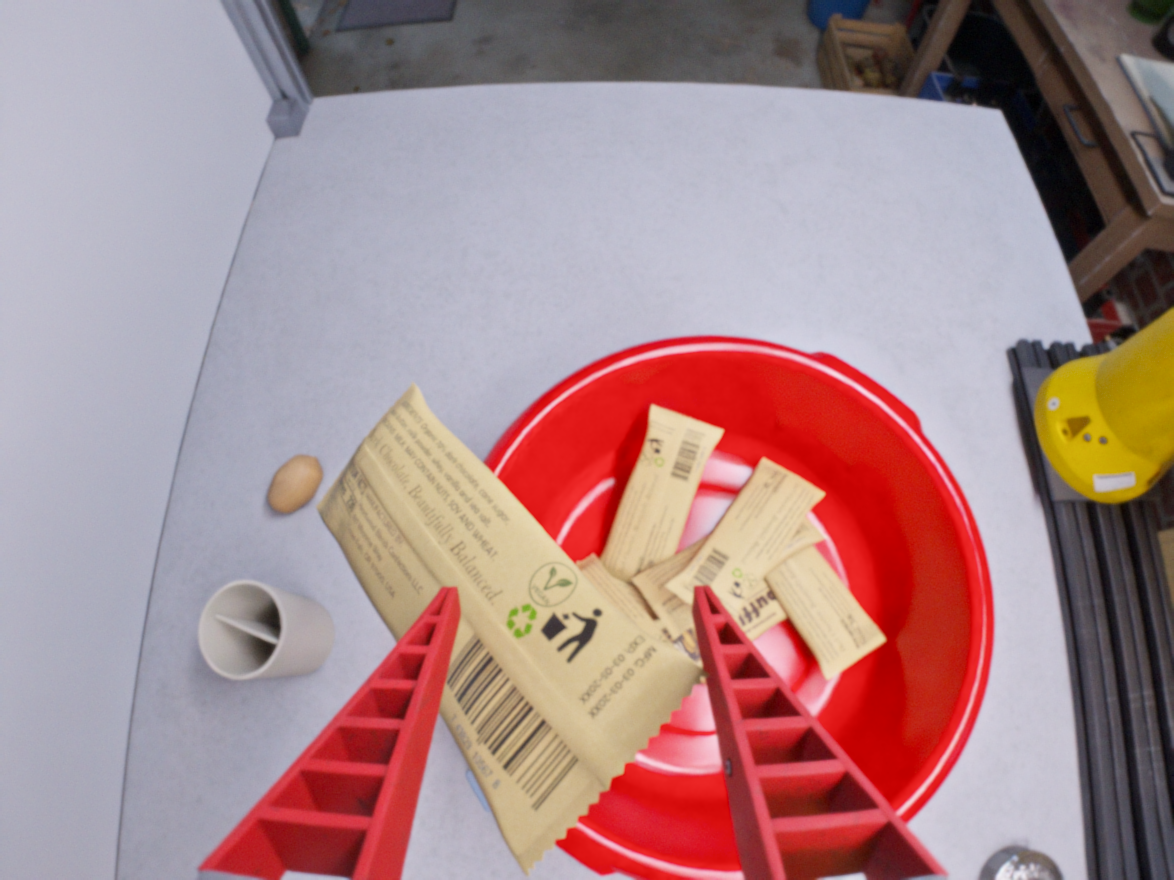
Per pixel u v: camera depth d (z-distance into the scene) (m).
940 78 1.532
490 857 0.463
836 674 0.504
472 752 0.139
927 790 0.348
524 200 0.700
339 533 0.208
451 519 0.176
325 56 2.186
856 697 0.485
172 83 0.541
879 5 2.217
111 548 0.498
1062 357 0.575
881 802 0.088
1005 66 1.829
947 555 0.425
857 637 0.480
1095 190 0.940
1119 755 0.436
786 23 2.171
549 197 0.701
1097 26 0.931
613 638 0.137
